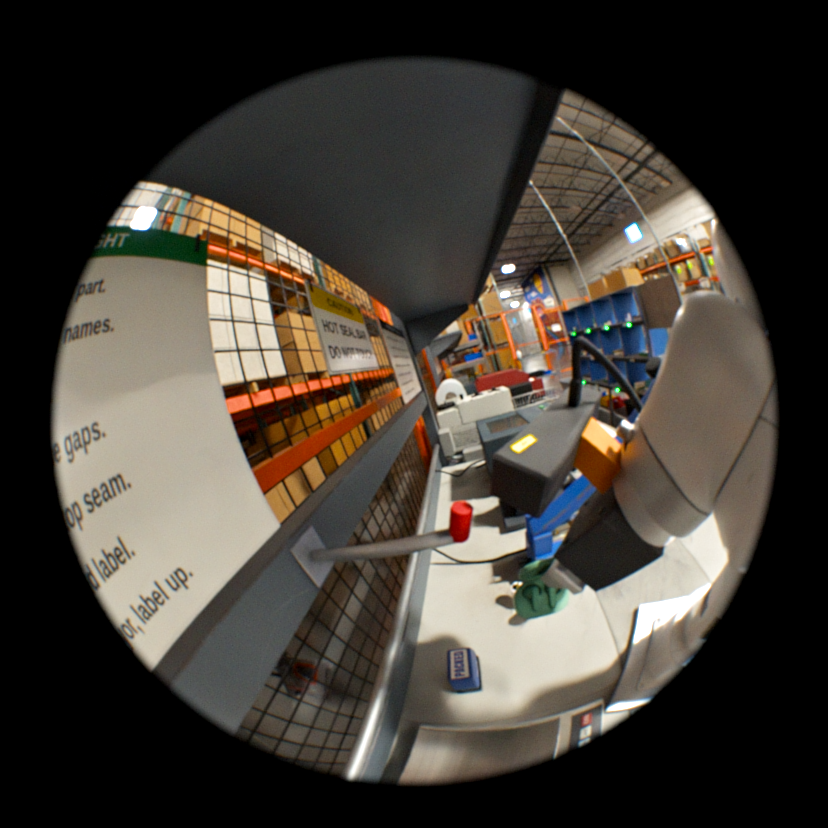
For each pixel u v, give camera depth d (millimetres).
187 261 66
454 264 401
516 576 336
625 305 1517
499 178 143
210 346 96
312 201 133
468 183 155
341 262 278
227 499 90
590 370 2514
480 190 169
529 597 151
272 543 122
